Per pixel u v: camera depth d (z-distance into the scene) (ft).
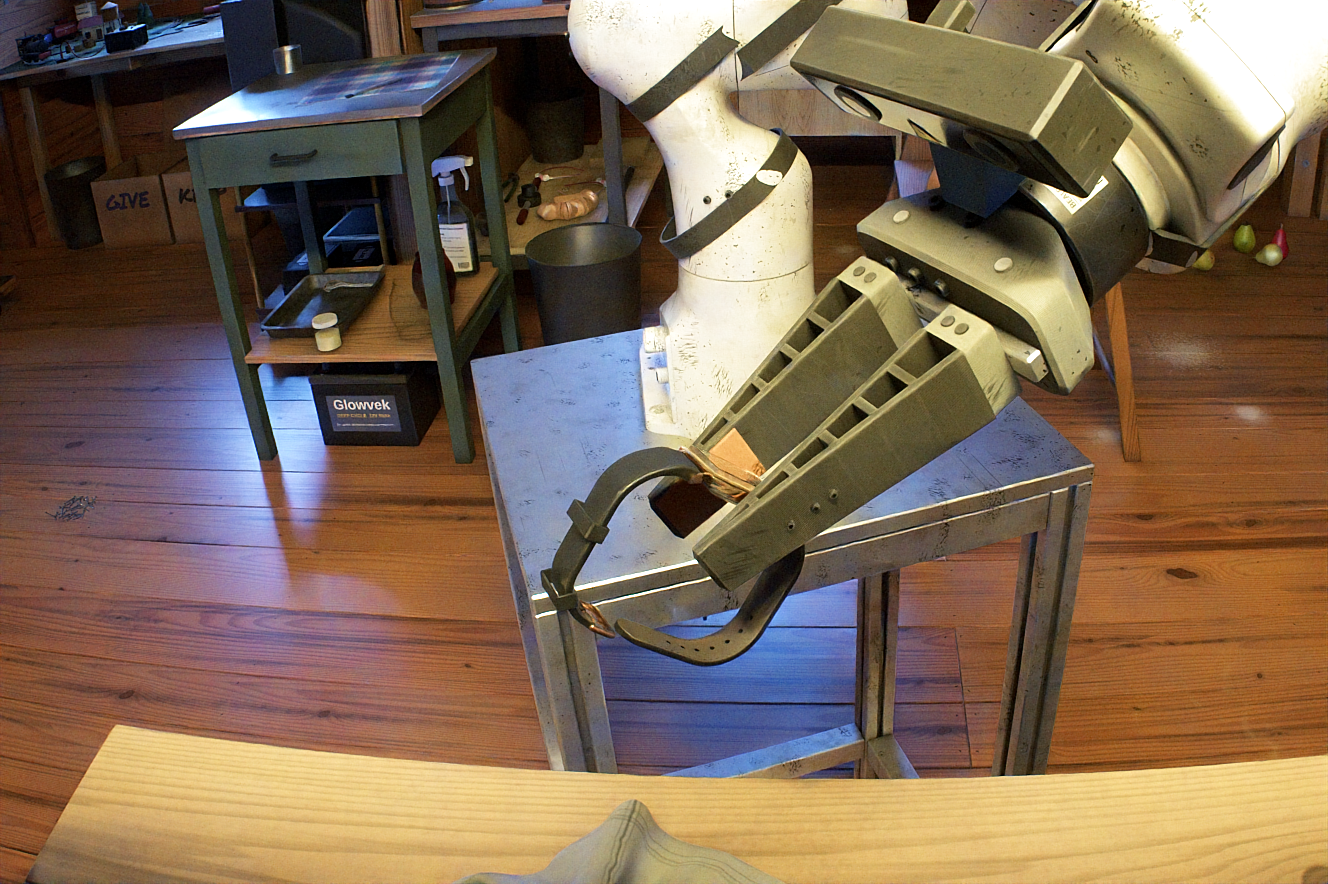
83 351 9.641
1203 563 6.582
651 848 1.906
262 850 1.884
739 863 1.897
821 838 1.957
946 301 1.185
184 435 8.181
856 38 1.138
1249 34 1.130
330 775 2.069
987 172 1.098
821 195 12.555
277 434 8.173
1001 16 1.475
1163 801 1.986
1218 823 1.924
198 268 11.395
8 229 12.394
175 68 13.422
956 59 1.008
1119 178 1.131
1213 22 0.962
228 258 7.129
